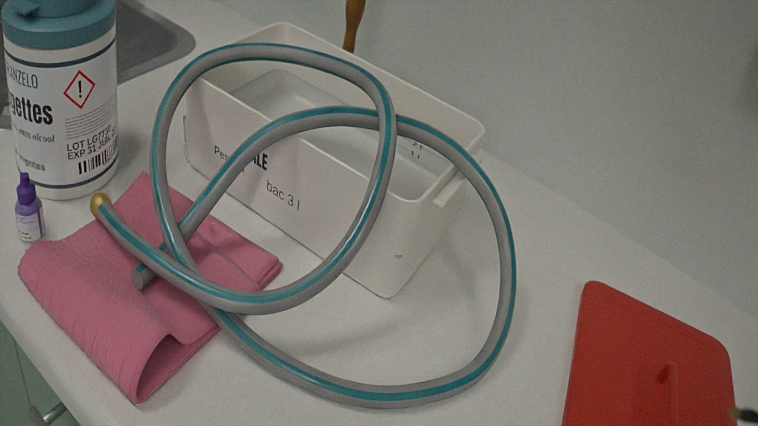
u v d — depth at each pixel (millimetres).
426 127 567
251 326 521
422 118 689
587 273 677
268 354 479
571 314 619
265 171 597
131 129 698
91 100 552
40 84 513
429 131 566
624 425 504
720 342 612
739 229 661
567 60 723
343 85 731
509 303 555
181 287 480
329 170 550
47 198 575
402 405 482
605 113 717
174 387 457
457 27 794
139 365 424
